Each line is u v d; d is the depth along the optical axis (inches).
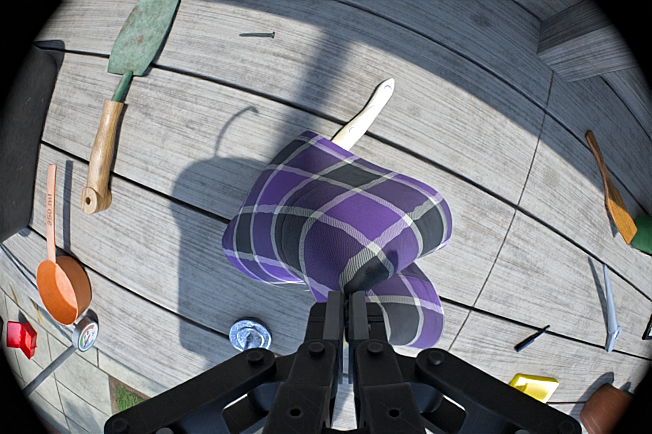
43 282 11.83
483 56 11.81
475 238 13.48
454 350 14.64
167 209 12.67
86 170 12.06
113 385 53.09
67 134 11.59
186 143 12.17
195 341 13.99
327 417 2.86
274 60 11.66
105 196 11.80
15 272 12.90
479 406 2.53
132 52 10.89
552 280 14.20
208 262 13.20
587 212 13.52
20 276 12.97
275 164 10.78
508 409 2.36
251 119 12.12
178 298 13.49
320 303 5.08
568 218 13.52
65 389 53.70
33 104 9.63
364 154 12.59
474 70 11.96
